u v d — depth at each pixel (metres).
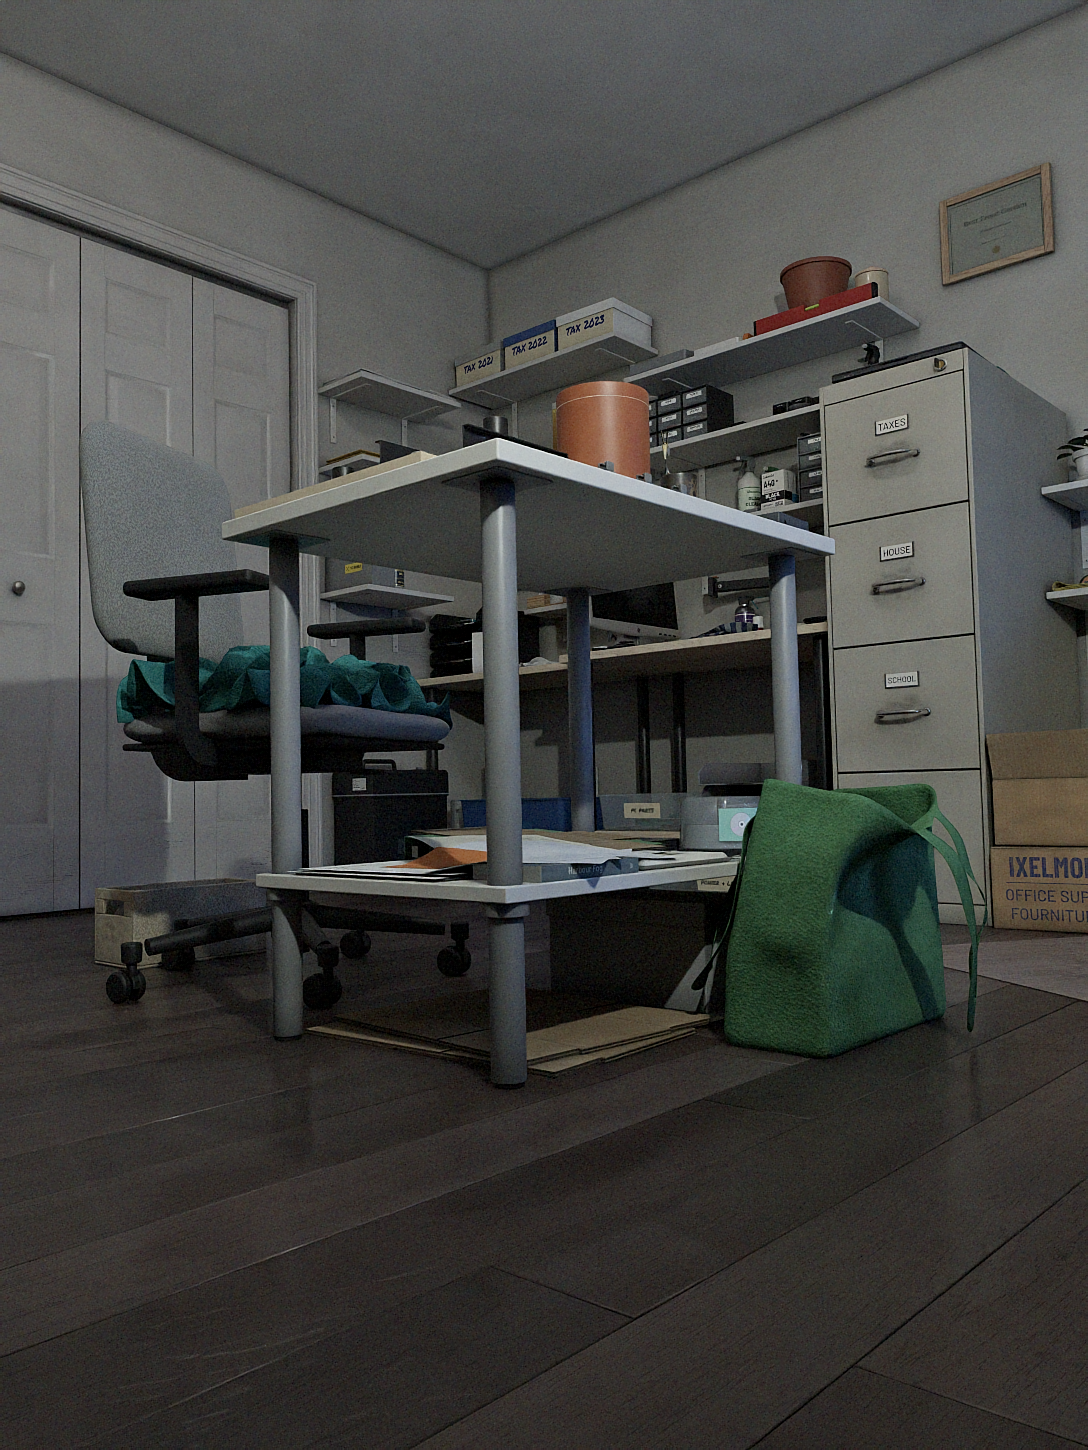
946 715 2.672
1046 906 2.484
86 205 3.432
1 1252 0.834
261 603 3.859
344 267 4.162
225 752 2.028
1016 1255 0.790
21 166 3.304
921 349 3.464
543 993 1.760
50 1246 0.844
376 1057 1.429
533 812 3.827
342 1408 0.612
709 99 3.576
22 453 3.293
